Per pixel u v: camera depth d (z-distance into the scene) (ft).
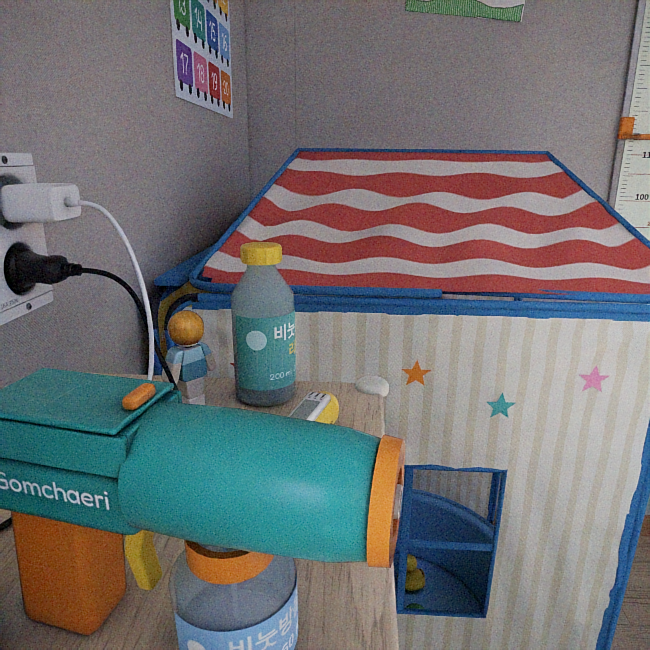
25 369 1.509
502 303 2.081
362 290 2.104
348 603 0.826
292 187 2.820
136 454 0.602
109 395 0.676
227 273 2.264
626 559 2.406
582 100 4.006
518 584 2.509
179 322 1.367
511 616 2.586
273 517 0.557
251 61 4.106
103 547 0.741
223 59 3.450
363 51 4.023
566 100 4.016
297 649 0.746
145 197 2.311
